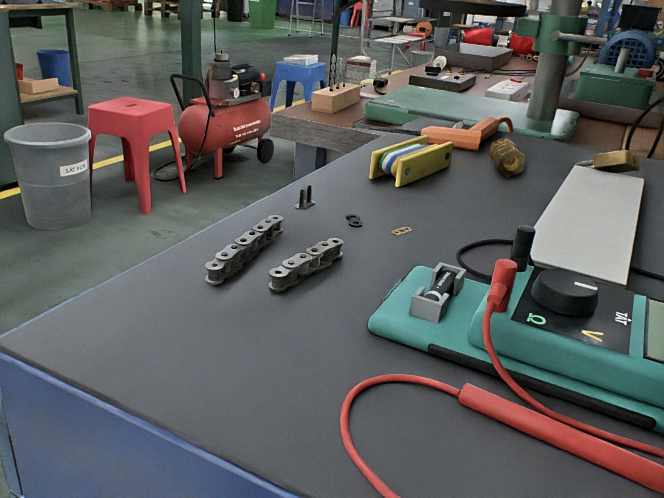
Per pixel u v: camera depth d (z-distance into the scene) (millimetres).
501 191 584
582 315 307
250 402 281
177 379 293
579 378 292
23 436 327
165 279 380
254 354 316
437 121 835
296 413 277
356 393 289
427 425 276
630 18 1588
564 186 563
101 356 304
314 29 10948
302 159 1144
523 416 273
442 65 1713
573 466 260
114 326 329
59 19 9445
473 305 355
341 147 1062
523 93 1404
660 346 289
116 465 292
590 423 286
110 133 2726
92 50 6966
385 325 332
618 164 614
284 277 371
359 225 478
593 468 259
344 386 297
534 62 2056
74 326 326
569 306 305
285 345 325
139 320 336
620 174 625
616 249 425
